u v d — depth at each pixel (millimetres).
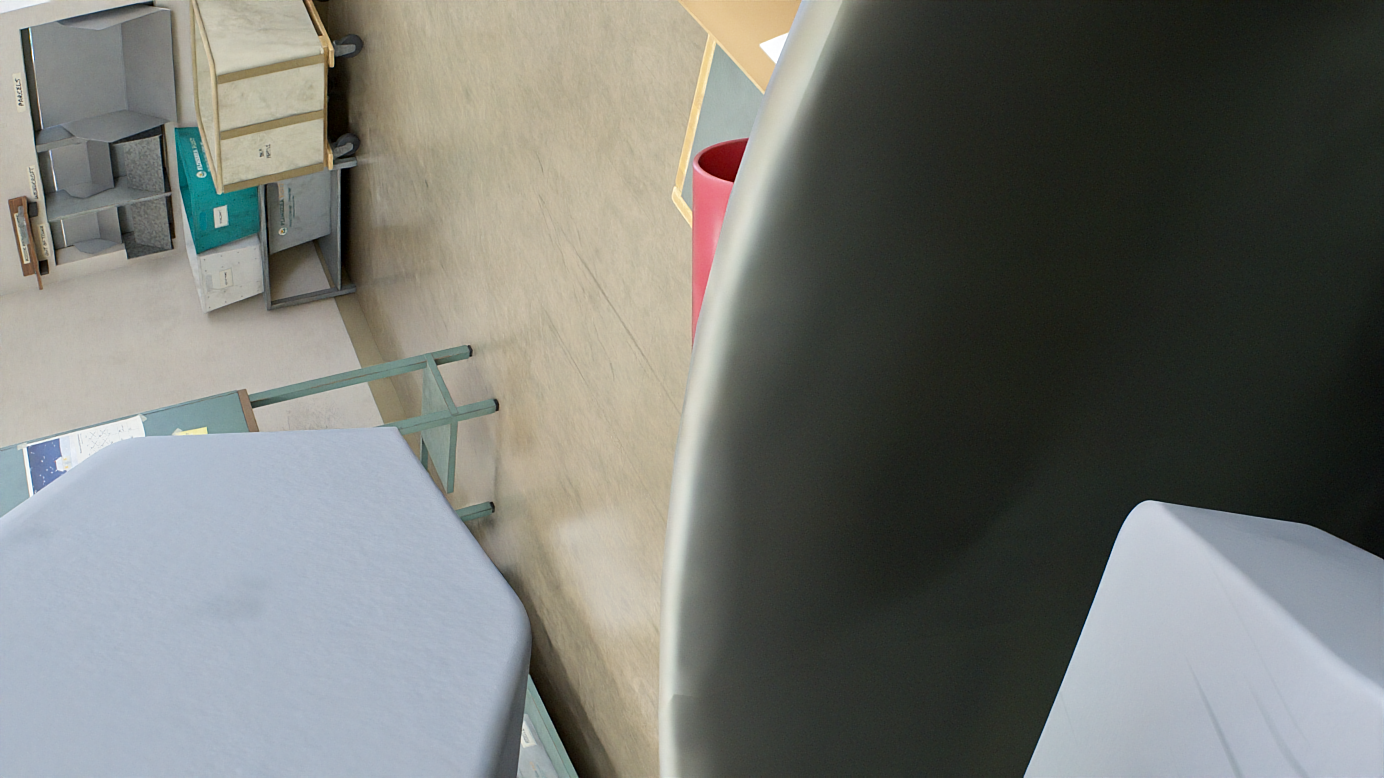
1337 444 135
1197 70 77
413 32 3960
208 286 5376
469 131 3642
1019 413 105
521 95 3198
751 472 97
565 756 3695
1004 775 135
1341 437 135
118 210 5371
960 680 125
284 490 51
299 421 5083
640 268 2777
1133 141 83
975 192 83
